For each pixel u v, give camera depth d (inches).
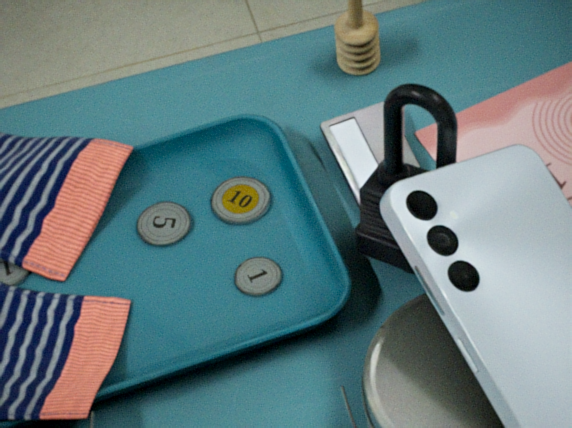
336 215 26.15
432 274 21.97
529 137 26.73
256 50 28.52
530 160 23.71
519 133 26.80
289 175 26.22
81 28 78.98
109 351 24.57
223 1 79.24
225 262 25.58
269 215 26.07
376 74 27.93
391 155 23.78
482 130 26.91
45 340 24.79
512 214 23.06
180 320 24.98
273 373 24.43
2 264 25.87
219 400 24.23
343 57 27.77
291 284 25.21
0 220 25.92
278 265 25.38
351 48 27.31
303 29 77.61
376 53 27.77
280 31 77.66
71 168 26.32
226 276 25.41
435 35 28.36
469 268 22.22
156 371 23.90
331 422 23.83
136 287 25.44
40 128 27.86
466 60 27.94
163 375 23.95
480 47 28.09
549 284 22.68
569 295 22.72
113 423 24.15
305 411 23.98
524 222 23.07
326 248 25.16
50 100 28.24
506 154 23.58
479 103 27.27
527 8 28.56
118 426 24.11
